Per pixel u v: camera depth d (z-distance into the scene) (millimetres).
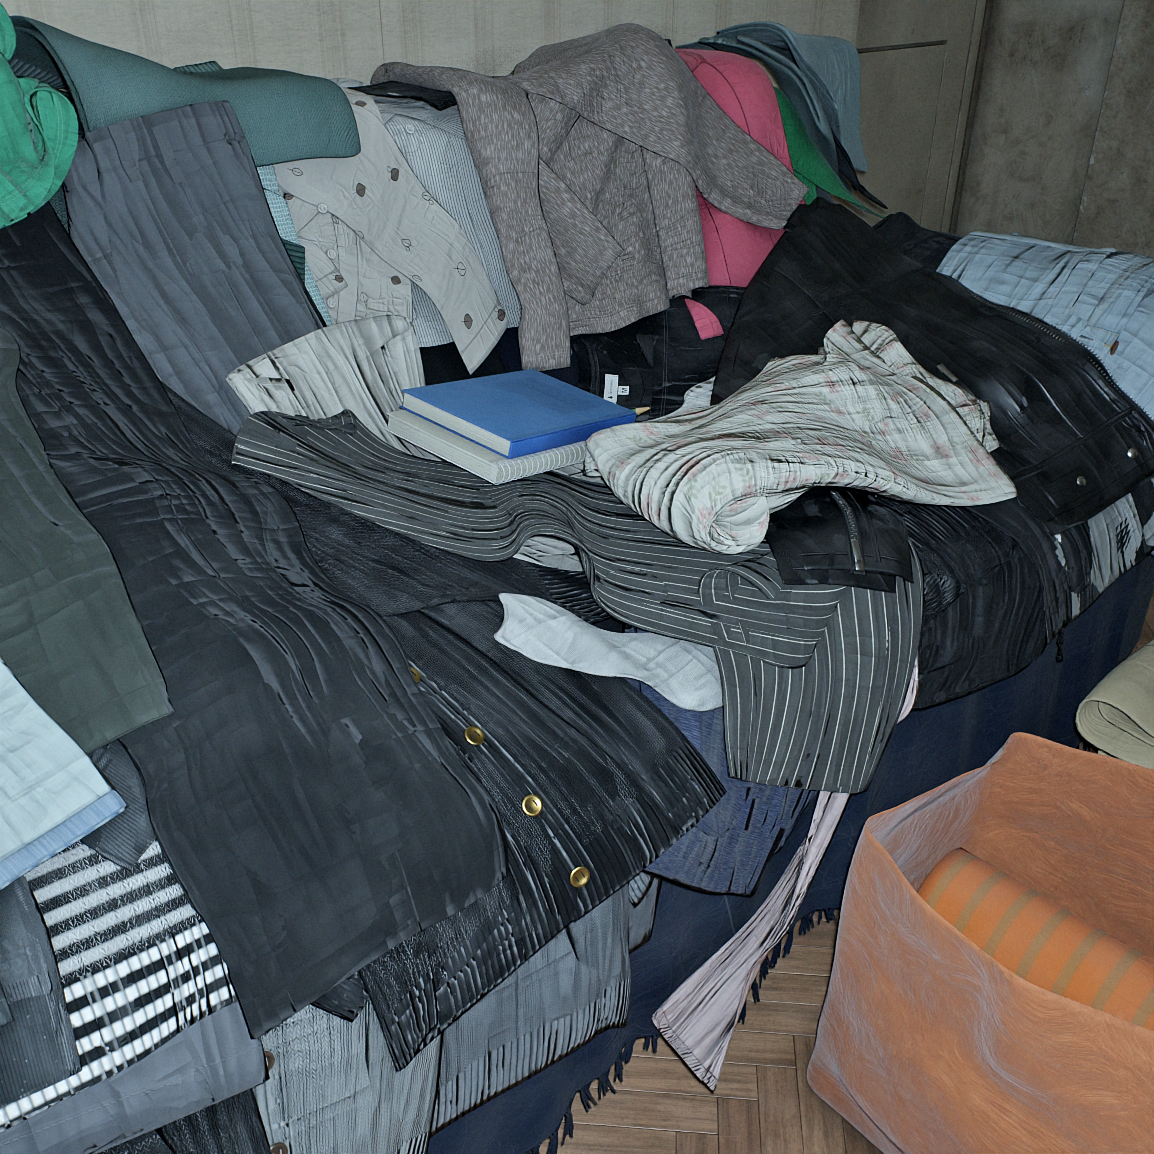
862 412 1169
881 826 995
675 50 1574
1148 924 1103
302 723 741
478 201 1361
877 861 946
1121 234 2431
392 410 1213
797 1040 1192
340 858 710
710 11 1851
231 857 688
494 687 882
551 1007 917
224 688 730
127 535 794
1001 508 1193
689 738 923
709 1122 1111
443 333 1330
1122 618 1460
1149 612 1921
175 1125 657
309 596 843
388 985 727
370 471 1065
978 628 1147
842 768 1007
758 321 1419
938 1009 922
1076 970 929
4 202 970
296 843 704
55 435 840
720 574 1030
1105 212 2441
